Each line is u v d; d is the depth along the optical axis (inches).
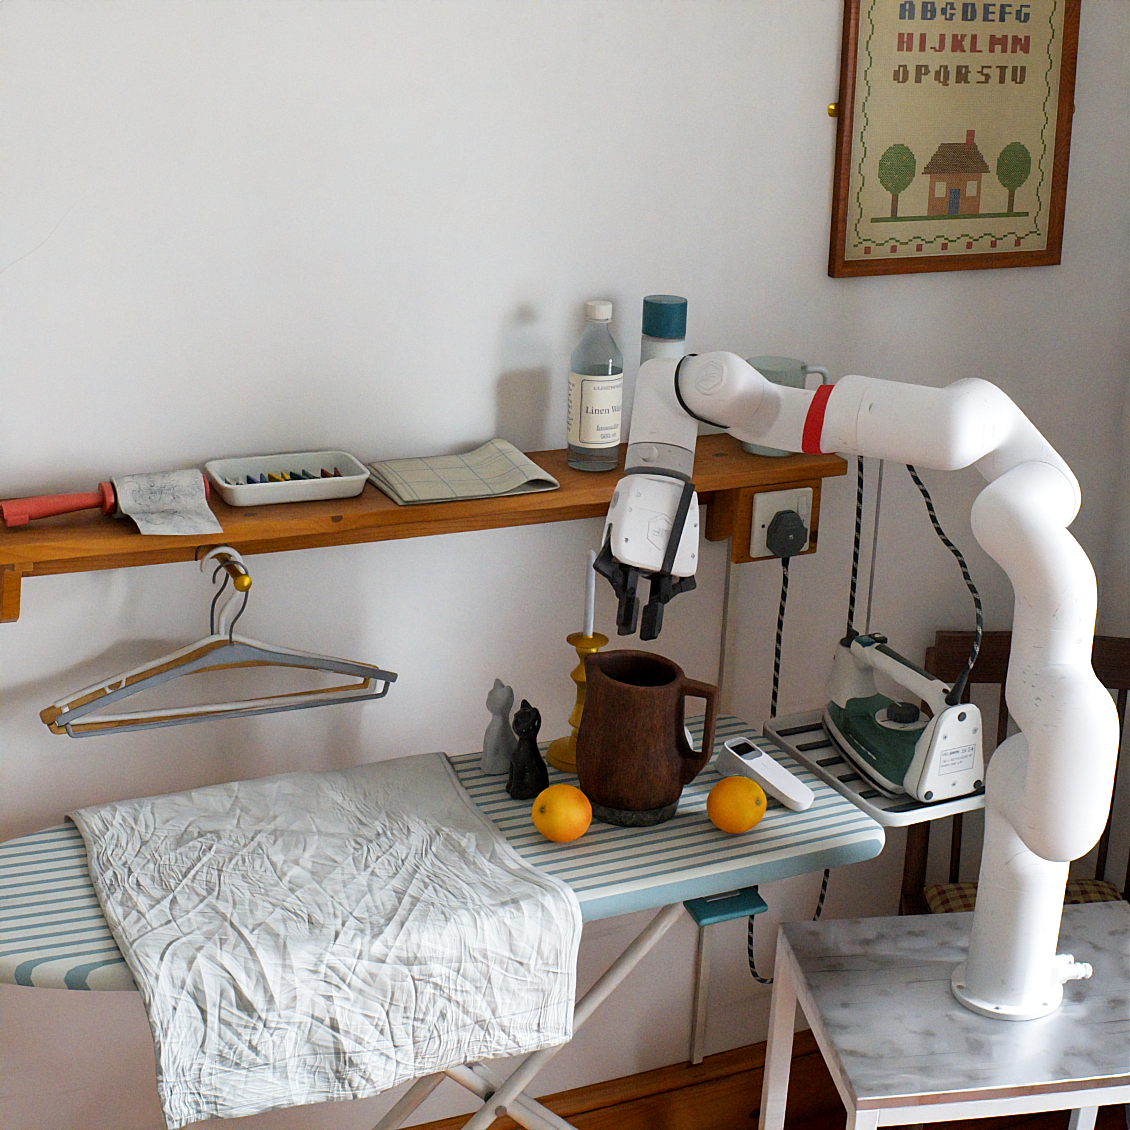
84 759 89.19
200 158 85.80
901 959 82.00
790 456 96.63
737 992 109.50
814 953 82.47
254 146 86.76
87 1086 92.71
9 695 86.96
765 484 94.45
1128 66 107.63
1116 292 110.64
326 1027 71.89
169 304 86.57
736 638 103.90
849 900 111.66
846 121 99.27
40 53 81.74
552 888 76.13
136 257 85.46
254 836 80.11
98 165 83.86
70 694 84.44
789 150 98.93
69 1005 91.39
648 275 96.87
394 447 92.82
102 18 82.59
